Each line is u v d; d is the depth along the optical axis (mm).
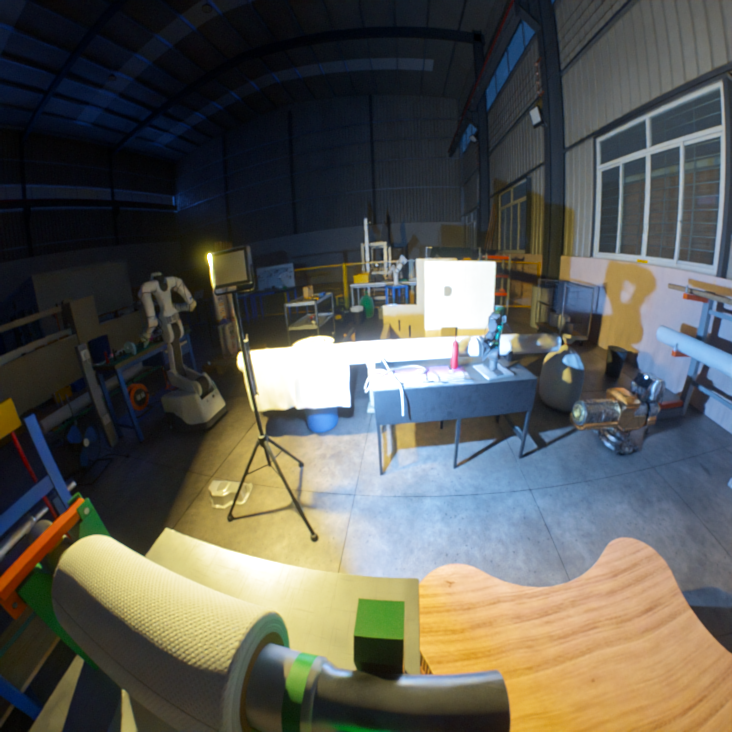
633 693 350
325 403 2003
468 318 2313
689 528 968
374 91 13294
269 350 1909
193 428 2258
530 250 7082
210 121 12528
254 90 11529
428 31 7846
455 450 1813
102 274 5996
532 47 4722
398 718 139
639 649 436
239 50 8229
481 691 149
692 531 943
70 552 170
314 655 188
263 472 1882
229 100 11514
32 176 5299
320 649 321
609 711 343
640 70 2039
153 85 7570
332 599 397
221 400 2561
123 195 11508
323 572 444
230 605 194
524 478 1690
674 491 1236
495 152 8961
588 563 1054
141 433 2123
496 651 579
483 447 2044
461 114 13096
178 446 2117
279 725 131
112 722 140
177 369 2307
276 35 7910
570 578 1017
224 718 113
